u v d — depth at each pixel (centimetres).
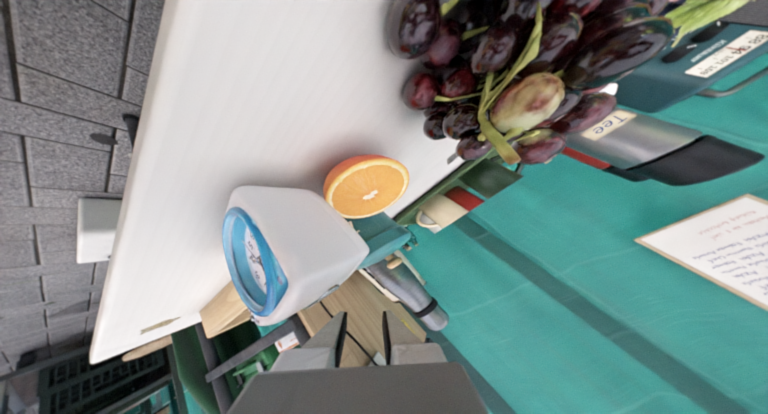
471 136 8.3
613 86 16.9
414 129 13.7
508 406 60.3
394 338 7.4
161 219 8.6
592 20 5.8
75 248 64.3
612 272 50.3
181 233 10.0
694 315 43.5
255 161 8.7
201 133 6.5
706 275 38.3
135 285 11.7
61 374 109.0
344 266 7.4
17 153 39.7
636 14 5.2
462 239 71.1
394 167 11.2
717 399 36.4
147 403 154.6
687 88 27.7
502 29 5.3
